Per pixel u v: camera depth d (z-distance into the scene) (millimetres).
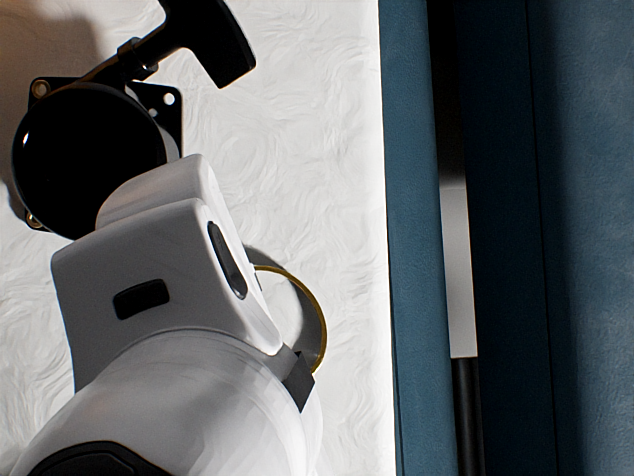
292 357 608
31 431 857
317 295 871
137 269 594
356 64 875
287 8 873
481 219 935
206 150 870
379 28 908
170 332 585
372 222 874
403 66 922
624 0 882
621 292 880
